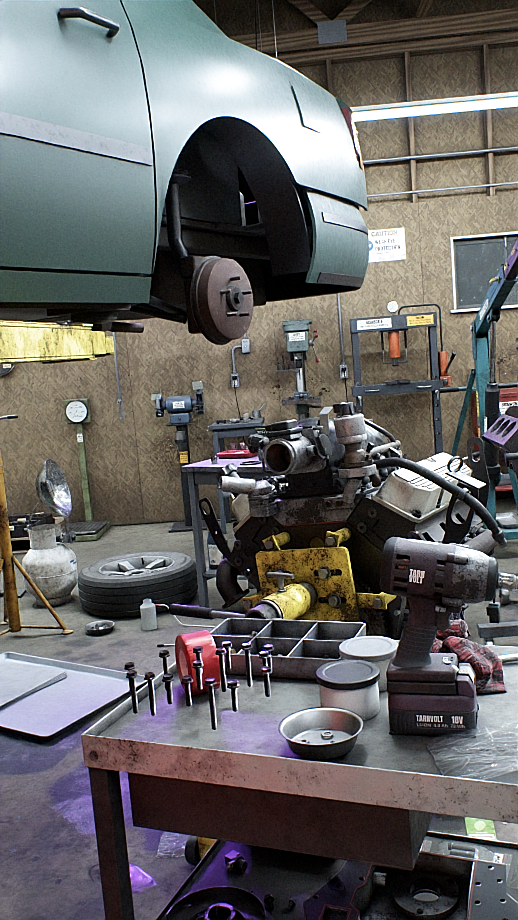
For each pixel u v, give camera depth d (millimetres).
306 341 6507
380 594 1932
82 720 3309
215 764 1132
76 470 7198
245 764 1114
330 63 6708
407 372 6987
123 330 4058
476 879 1312
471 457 2249
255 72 2550
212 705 1174
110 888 1234
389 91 6833
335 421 1951
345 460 1960
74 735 3200
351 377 7010
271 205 2810
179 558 4947
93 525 6949
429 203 6811
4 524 4357
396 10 6750
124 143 1984
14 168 1721
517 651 1439
